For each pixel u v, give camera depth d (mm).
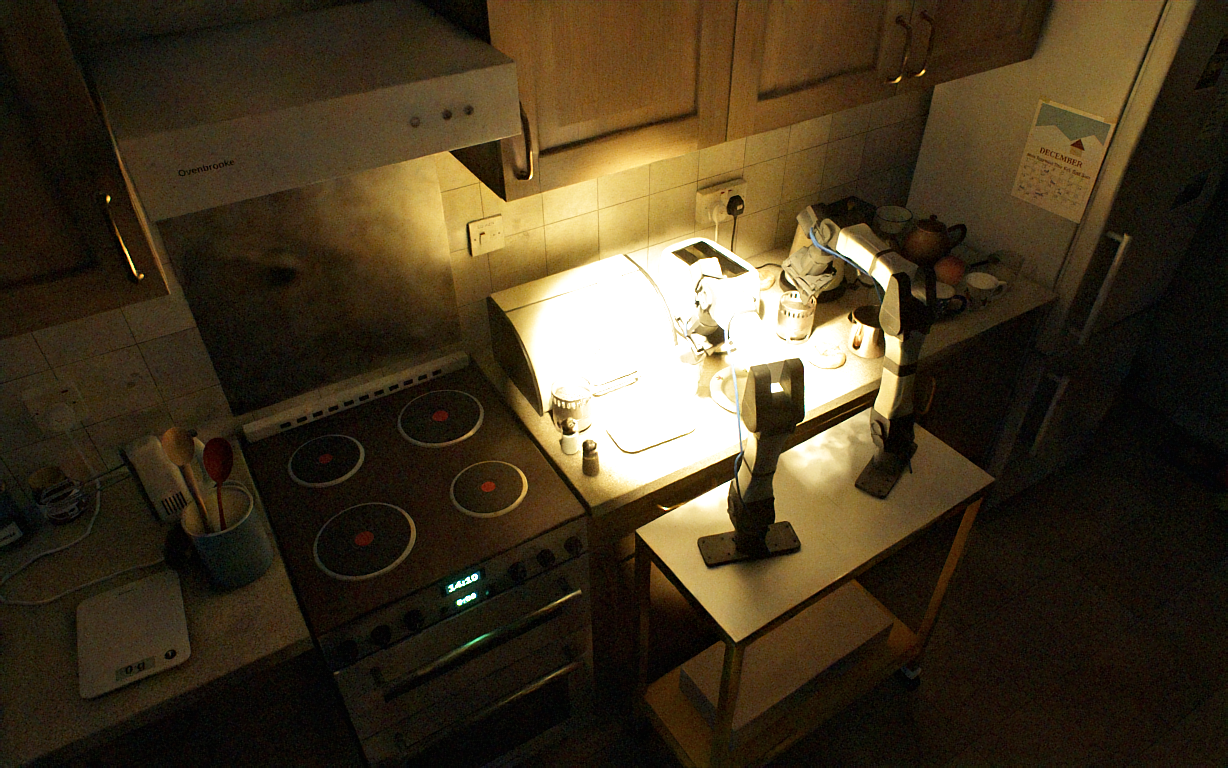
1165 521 2801
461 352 2024
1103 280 2270
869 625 2128
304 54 1274
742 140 2158
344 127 1161
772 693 1984
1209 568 2648
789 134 2235
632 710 2165
